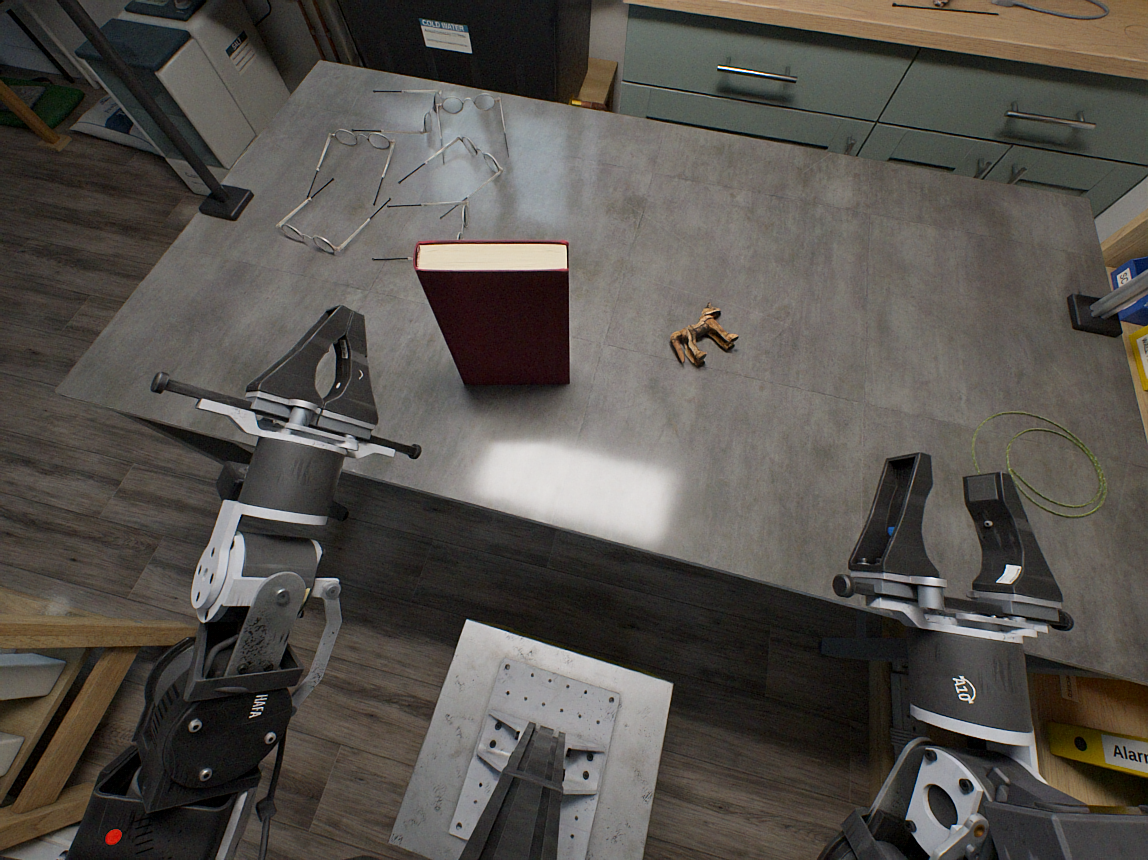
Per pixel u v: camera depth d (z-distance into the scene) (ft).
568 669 2.611
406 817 2.342
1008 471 2.004
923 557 0.935
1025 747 0.905
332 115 2.873
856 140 3.594
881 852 0.891
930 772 0.889
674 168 2.720
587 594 4.234
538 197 2.616
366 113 2.884
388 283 2.367
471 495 1.937
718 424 2.077
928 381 2.175
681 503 1.933
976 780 0.828
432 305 1.631
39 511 4.478
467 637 2.670
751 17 3.110
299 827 3.551
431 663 4.000
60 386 2.116
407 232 2.503
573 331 2.264
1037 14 3.034
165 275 2.372
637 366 2.190
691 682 3.964
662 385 2.152
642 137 2.824
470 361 1.957
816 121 3.651
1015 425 2.091
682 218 2.565
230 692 0.916
